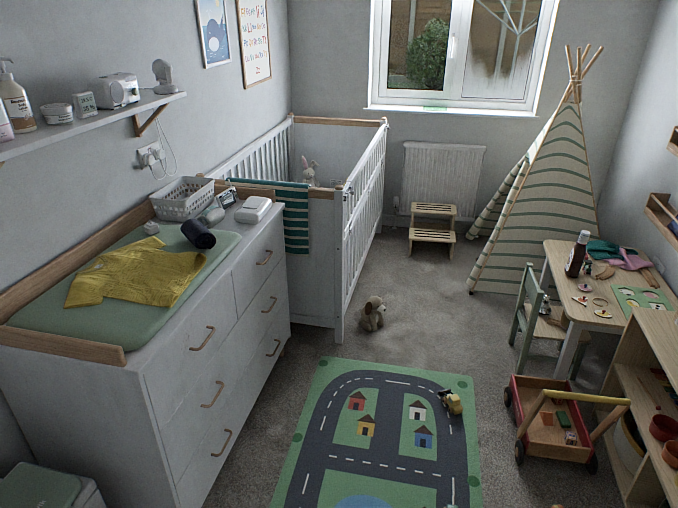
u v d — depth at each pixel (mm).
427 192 3593
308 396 2215
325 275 2367
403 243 3604
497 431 2041
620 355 1921
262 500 1763
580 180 2702
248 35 2692
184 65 2105
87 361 1175
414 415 2111
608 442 1930
